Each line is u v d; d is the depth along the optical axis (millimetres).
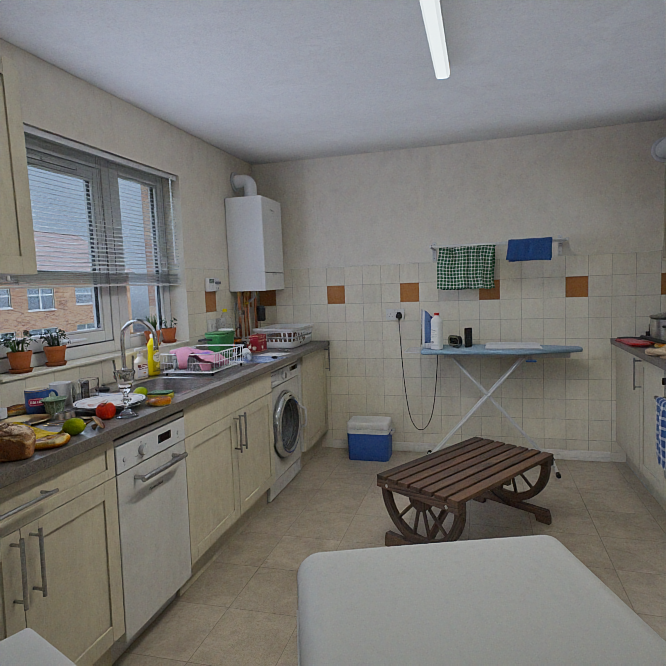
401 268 4206
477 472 2736
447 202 4068
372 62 2490
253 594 2400
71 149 2671
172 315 3482
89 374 2592
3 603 1471
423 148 4079
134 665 1993
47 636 1619
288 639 2092
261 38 2214
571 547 2716
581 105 3263
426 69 2599
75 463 1714
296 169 4359
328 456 4253
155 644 2101
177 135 3375
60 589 1665
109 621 1877
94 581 1806
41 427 1893
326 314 4404
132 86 2685
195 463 2429
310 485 3656
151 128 3112
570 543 2756
